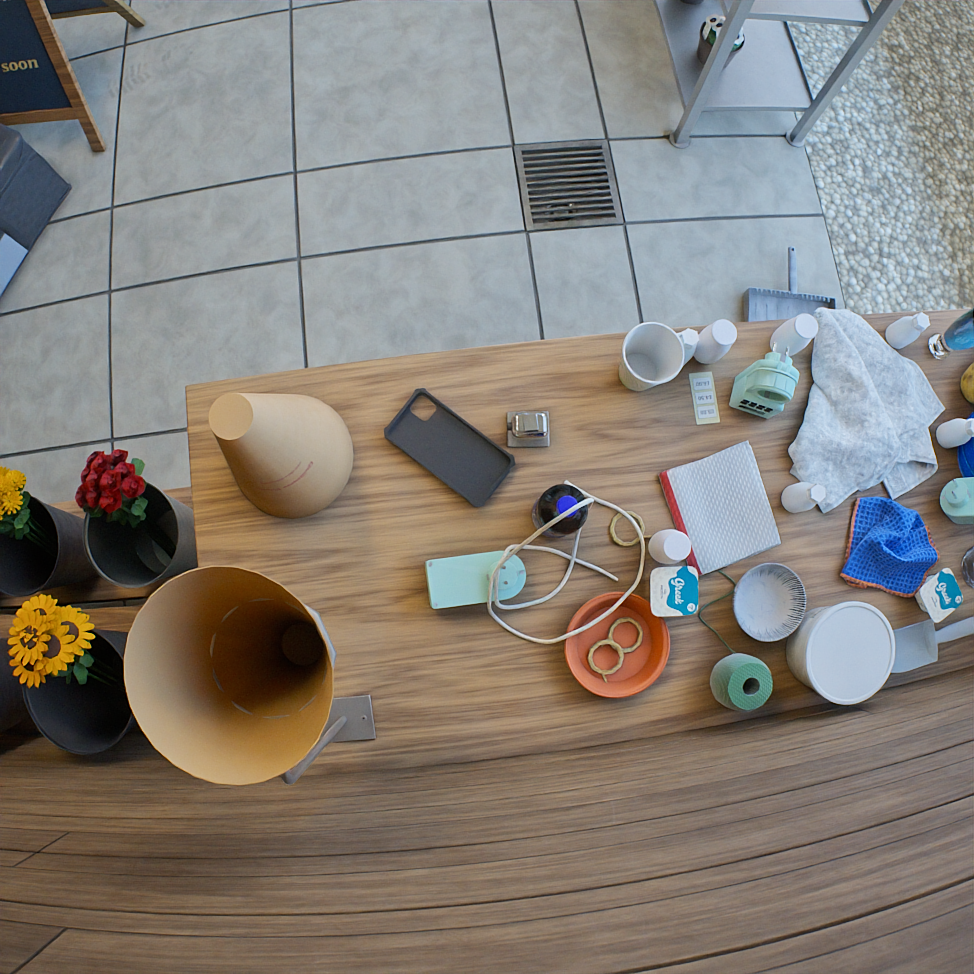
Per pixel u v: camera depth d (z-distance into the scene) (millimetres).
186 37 2127
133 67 2116
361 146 2080
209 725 673
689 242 2052
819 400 1114
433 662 1094
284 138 2083
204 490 1119
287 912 582
